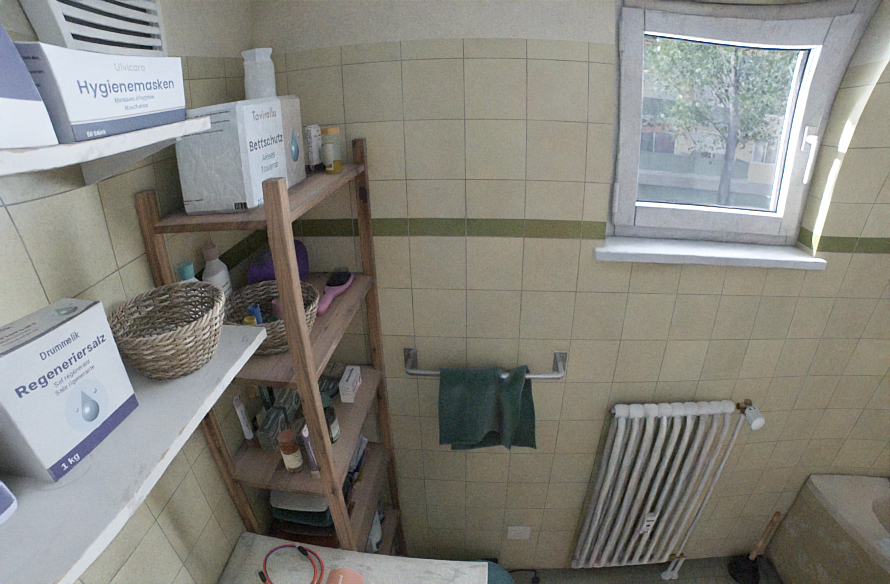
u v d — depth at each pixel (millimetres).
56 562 332
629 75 1049
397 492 1602
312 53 1036
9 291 465
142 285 722
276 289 1011
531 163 1109
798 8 934
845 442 1386
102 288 620
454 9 965
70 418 427
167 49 717
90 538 352
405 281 1278
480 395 1292
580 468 1518
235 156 682
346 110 1094
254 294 992
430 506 1670
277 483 953
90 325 458
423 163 1136
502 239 1200
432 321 1323
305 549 992
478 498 1625
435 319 1319
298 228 1241
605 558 1562
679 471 1497
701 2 956
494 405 1346
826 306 1169
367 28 1001
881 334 1188
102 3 533
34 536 355
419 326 1334
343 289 1136
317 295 928
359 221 1180
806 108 1008
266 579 901
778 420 1368
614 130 1136
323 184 900
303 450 1055
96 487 406
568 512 1625
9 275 464
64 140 361
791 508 1540
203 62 838
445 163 1131
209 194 714
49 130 336
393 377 1420
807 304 1174
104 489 404
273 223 678
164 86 474
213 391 583
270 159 768
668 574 1667
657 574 1697
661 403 1294
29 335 397
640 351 1300
